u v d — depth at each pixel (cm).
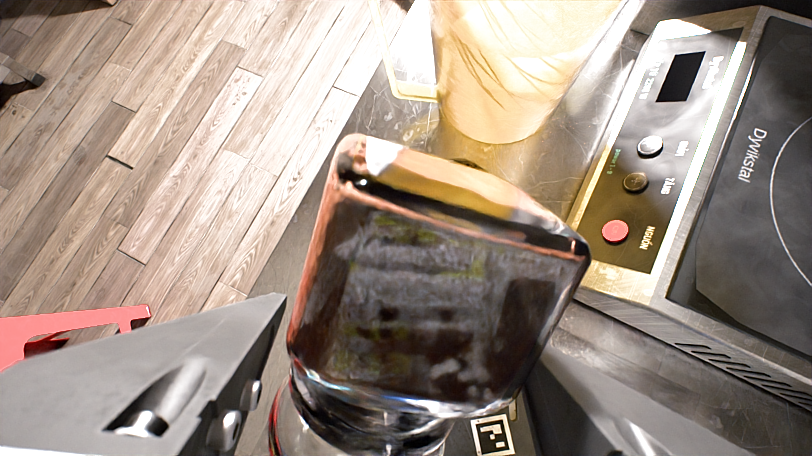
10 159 149.4
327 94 144.2
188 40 156.3
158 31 158.8
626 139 39.3
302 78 146.8
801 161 32.8
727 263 31.3
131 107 150.5
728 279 30.9
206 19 158.2
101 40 160.3
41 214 142.0
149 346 7.1
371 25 150.2
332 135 139.6
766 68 35.2
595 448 7.4
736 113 34.4
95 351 6.6
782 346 29.4
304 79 146.6
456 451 36.9
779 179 32.6
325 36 150.8
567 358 10.5
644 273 32.6
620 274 33.7
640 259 33.3
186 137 144.8
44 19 166.1
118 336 7.2
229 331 8.3
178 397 6.3
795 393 32.6
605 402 8.4
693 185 33.5
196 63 153.0
